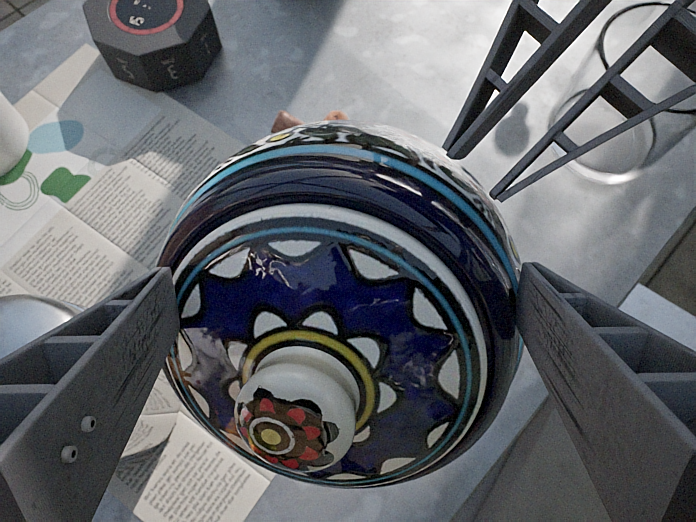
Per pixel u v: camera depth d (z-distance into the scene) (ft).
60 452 0.246
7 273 0.962
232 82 1.137
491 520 2.501
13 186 1.027
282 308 0.380
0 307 0.605
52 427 0.240
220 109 1.110
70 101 1.104
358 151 0.399
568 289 0.364
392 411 0.405
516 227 1.027
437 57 1.177
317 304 0.374
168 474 0.845
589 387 0.296
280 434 0.351
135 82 1.107
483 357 0.395
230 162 0.433
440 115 1.119
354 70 1.157
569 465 2.554
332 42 1.185
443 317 0.377
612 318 0.327
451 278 0.373
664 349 0.292
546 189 1.060
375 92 1.137
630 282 0.991
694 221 3.984
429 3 1.236
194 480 0.843
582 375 0.305
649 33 0.315
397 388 0.394
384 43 1.188
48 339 0.297
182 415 0.879
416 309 0.373
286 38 1.185
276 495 0.841
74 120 1.087
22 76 1.128
